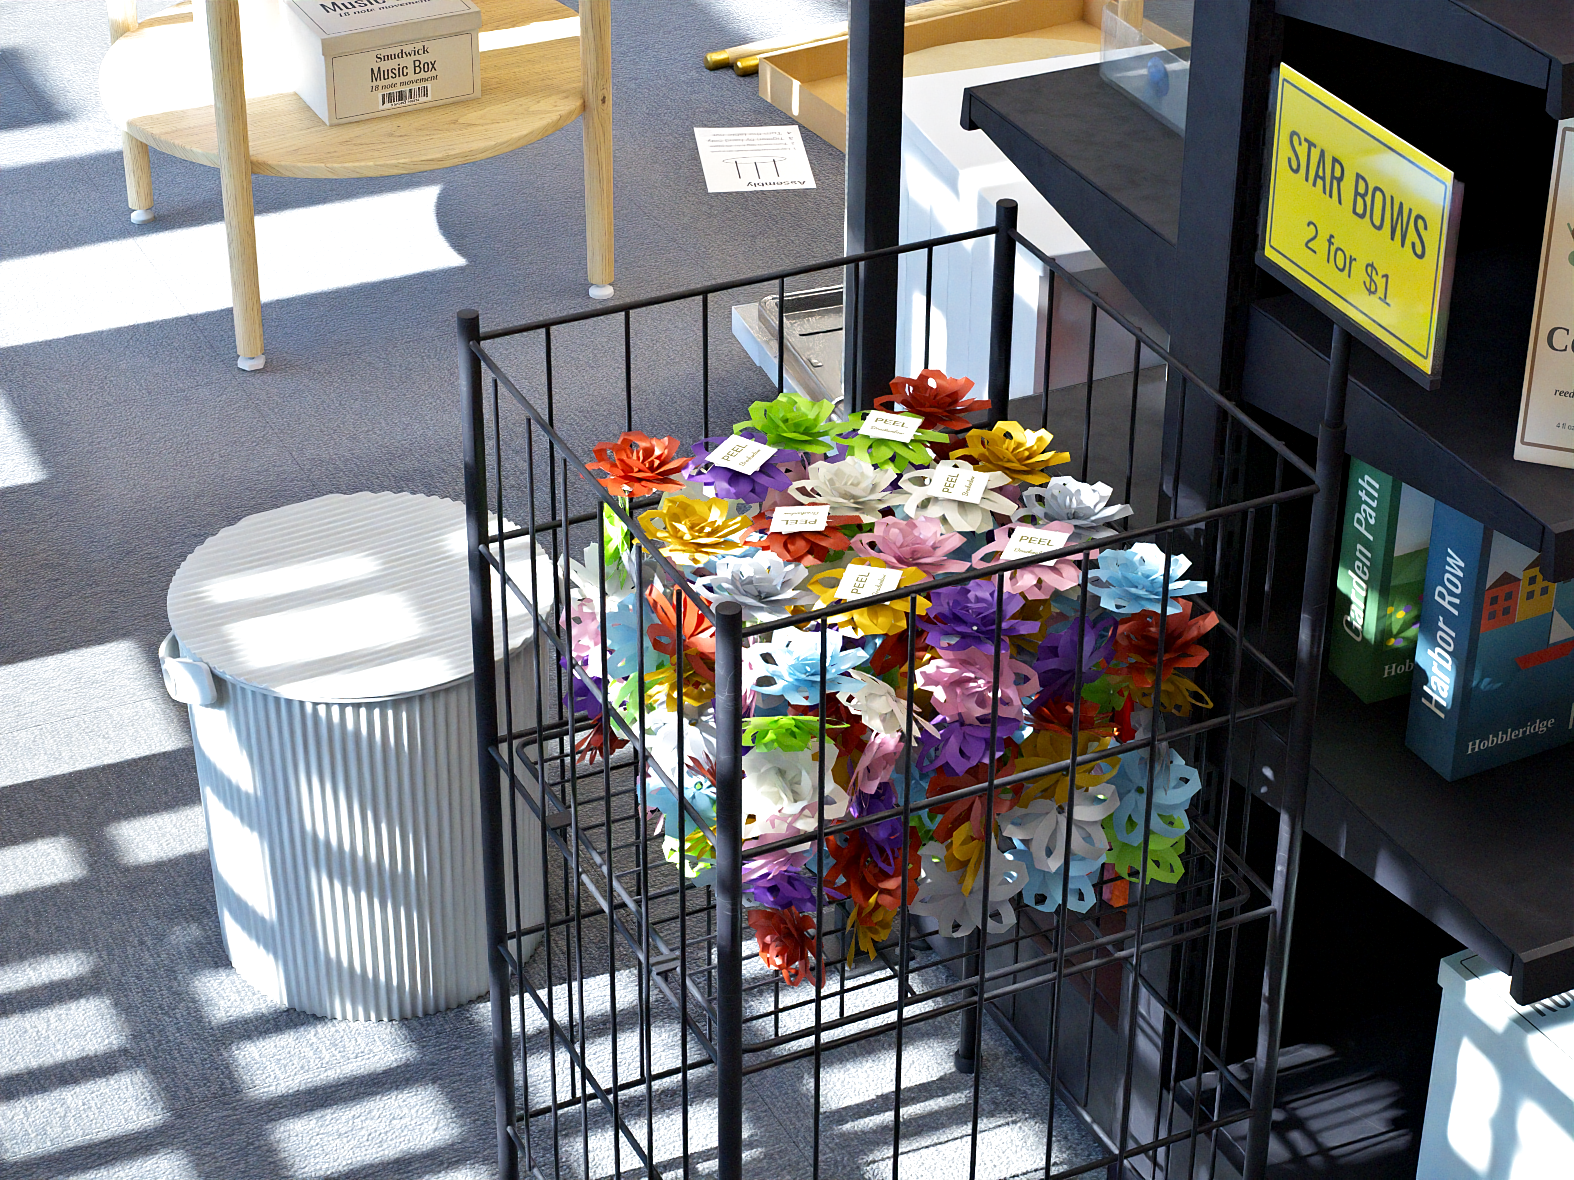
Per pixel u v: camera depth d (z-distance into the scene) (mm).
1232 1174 2515
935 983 2931
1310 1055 2617
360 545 2887
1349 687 2386
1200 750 2348
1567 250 1980
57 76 4635
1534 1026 2314
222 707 2750
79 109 4538
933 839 2273
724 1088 2123
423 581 2836
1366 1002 2913
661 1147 2744
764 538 2309
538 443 3753
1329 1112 2559
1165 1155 2541
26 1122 2762
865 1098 2799
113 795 3163
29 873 3057
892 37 2521
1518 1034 2316
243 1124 2763
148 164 4199
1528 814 2257
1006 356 2478
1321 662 2417
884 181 2580
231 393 3848
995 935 2809
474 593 2370
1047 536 2194
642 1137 2754
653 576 2241
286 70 3994
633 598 2263
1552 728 2314
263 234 4207
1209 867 2494
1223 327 2247
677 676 2029
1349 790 2280
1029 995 2774
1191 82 2213
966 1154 2740
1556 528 1992
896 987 2926
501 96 3932
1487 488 2042
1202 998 2602
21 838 3103
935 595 2143
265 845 2803
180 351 3935
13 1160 2722
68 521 3598
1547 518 2000
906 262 3202
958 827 2198
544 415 3809
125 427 3777
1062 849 2237
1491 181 2327
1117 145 2458
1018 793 2221
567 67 4008
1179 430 2275
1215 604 2284
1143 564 2195
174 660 2754
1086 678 2192
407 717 2711
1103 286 2921
